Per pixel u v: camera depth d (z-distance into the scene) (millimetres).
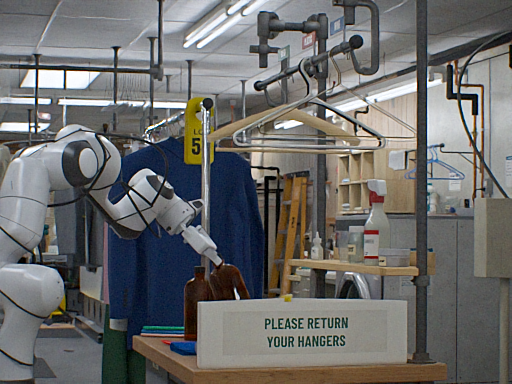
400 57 8603
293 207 11960
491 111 8013
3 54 8554
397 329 2822
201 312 2704
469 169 8344
